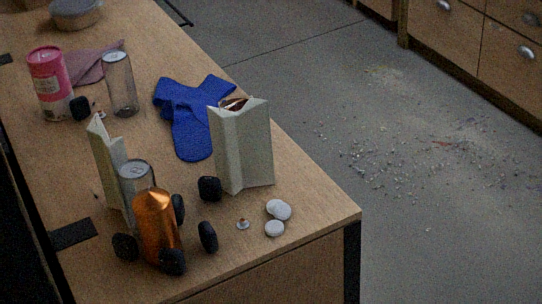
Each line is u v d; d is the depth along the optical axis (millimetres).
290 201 1372
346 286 1446
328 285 1415
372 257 2489
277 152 1496
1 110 1703
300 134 3088
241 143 1340
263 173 1393
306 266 1345
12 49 1949
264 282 1307
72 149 1554
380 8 3707
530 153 2882
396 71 3444
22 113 1685
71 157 1531
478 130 3028
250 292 1302
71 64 1797
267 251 1271
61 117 1642
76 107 1611
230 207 1370
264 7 4085
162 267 1225
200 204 1382
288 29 3854
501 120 3074
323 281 1399
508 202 2661
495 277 2375
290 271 1328
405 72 3431
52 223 1366
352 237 1365
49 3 2172
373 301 2332
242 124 1313
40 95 1606
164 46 1895
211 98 1656
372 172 2854
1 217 829
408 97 3260
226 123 1288
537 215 2595
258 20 3961
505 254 2454
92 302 1201
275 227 1300
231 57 3655
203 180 1353
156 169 1478
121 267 1262
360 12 3959
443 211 2647
